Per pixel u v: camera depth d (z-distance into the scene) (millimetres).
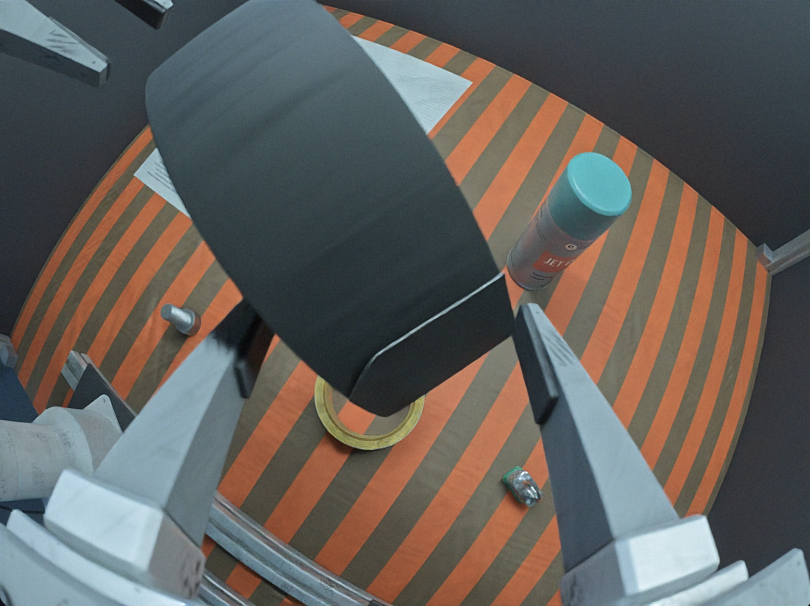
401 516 394
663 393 439
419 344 76
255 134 56
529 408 433
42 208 414
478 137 540
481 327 83
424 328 72
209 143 56
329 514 392
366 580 369
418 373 84
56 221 456
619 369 448
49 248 464
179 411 56
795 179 351
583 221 303
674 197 530
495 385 440
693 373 447
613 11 373
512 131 546
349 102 56
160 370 430
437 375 91
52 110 341
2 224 341
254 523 376
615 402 436
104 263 469
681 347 458
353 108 57
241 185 57
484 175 520
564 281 479
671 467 409
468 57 595
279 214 59
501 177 520
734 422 425
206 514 55
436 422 427
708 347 458
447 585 369
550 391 75
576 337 459
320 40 56
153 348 437
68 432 283
